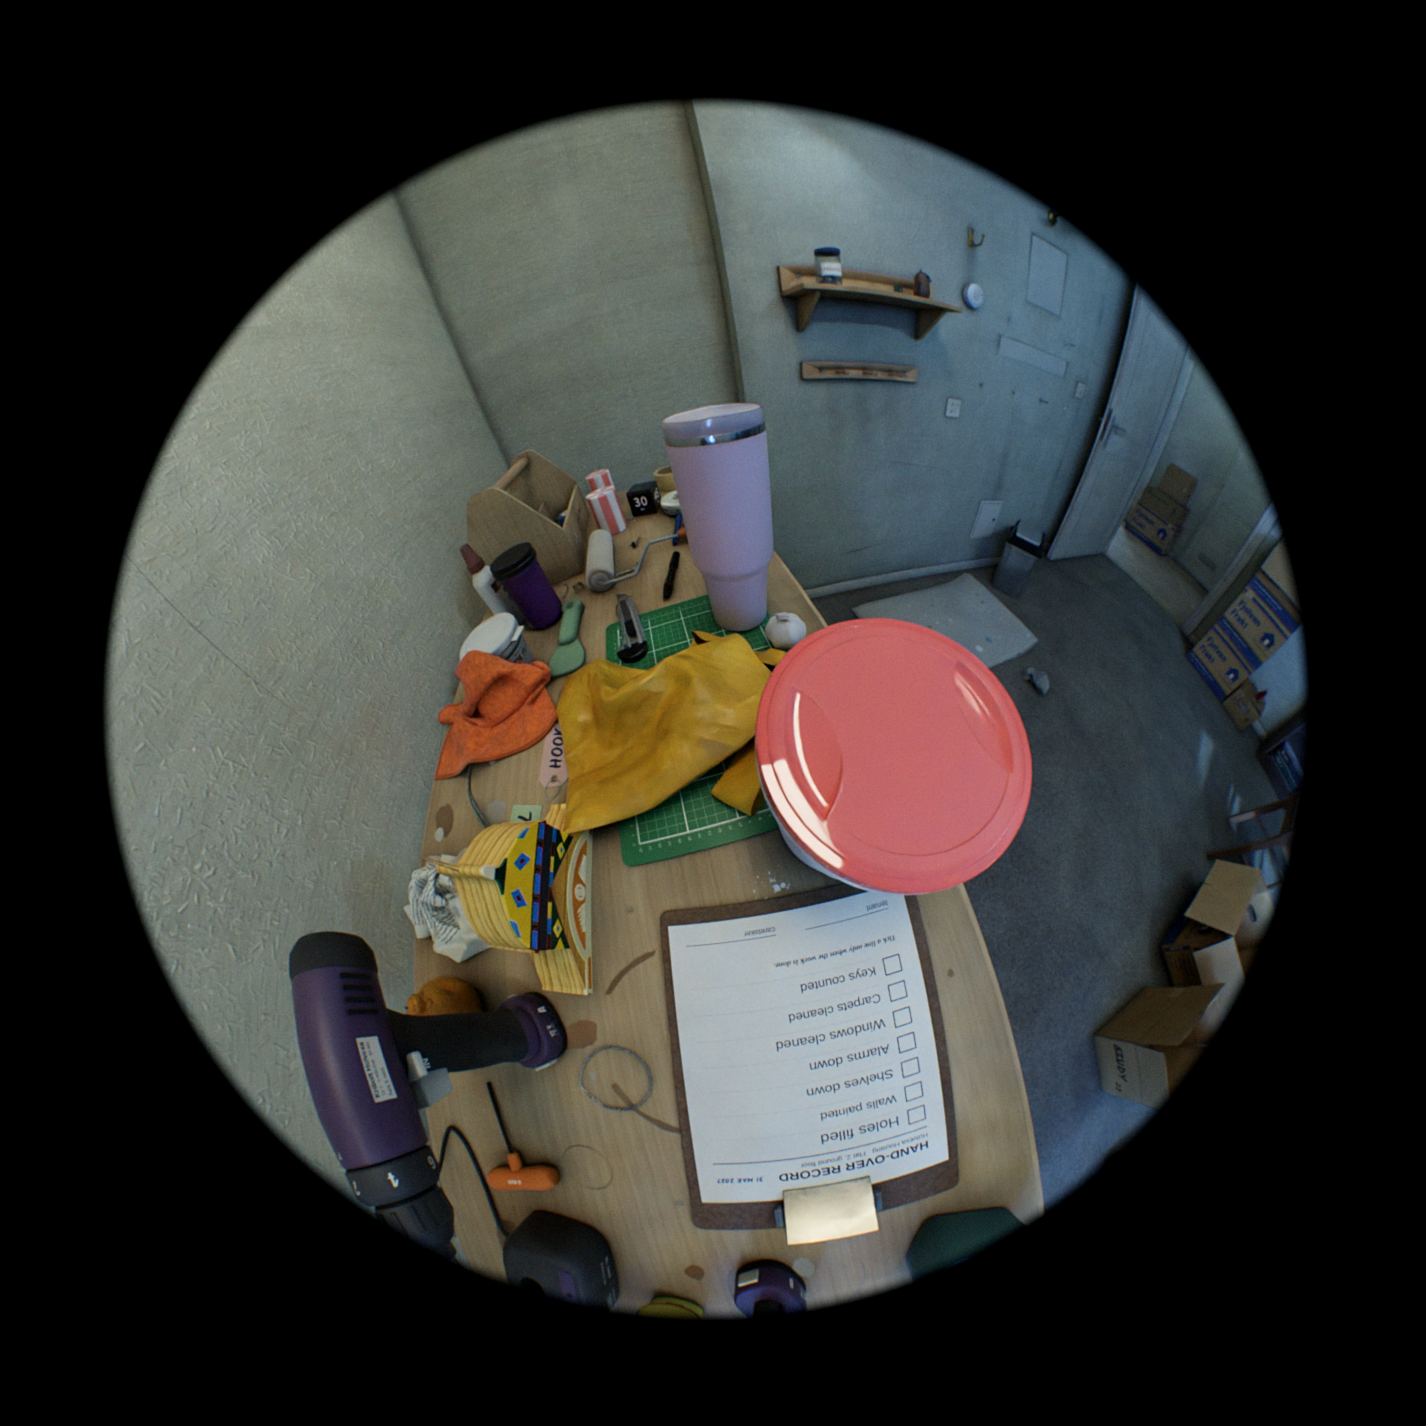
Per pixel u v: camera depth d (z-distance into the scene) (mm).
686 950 244
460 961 236
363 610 347
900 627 184
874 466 1083
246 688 160
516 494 730
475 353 572
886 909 232
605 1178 120
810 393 839
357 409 275
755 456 254
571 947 229
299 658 235
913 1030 169
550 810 330
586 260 440
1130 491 1032
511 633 430
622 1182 118
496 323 521
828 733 160
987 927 699
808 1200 92
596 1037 207
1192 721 713
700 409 269
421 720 448
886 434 969
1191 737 683
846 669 176
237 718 147
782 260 466
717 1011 210
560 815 319
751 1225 83
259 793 160
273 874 150
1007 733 139
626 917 270
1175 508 1066
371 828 301
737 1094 166
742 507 288
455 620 586
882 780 142
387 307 243
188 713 91
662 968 240
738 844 294
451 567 586
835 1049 176
